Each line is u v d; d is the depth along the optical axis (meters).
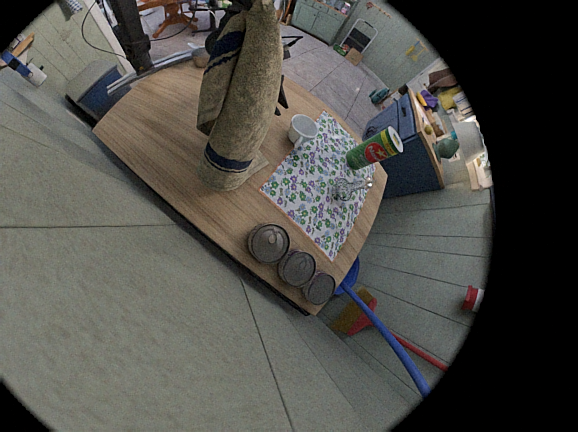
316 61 1.059
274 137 0.346
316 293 0.297
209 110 0.135
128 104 0.354
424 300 0.186
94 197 0.138
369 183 0.222
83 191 0.125
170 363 0.053
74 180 0.121
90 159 0.219
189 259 0.223
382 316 0.373
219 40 0.072
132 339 0.052
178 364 0.055
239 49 0.083
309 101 0.352
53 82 0.391
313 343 0.218
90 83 0.390
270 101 0.132
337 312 0.670
